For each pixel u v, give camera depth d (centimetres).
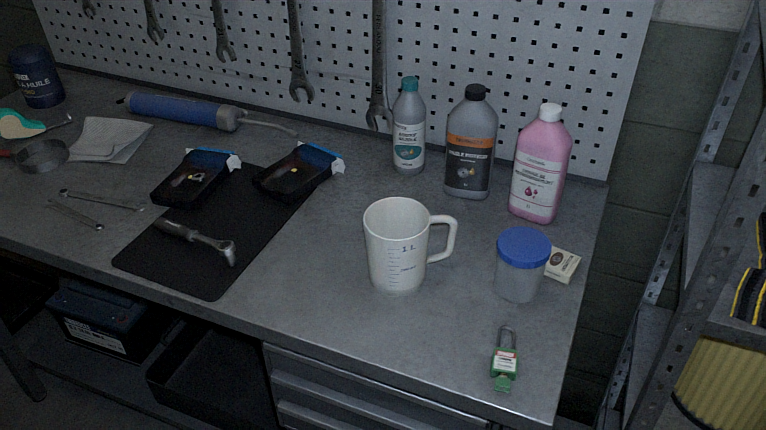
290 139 142.3
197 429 162.2
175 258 111.9
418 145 126.1
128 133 139.6
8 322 203.5
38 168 131.9
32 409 185.8
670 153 118.4
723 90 107.0
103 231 118.6
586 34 108.8
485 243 114.4
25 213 123.2
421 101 121.7
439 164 133.9
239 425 155.4
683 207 124.3
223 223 119.2
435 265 110.2
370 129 141.1
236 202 124.1
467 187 122.4
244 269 109.9
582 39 109.6
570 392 173.1
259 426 151.0
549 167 109.3
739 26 100.5
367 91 135.0
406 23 121.3
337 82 136.7
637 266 137.7
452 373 92.7
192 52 148.3
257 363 177.5
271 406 166.7
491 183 128.4
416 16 119.6
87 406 186.3
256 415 164.7
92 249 114.8
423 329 99.2
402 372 92.9
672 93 111.3
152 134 144.8
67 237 117.5
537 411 87.6
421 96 130.2
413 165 128.9
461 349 96.0
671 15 103.5
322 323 100.4
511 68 118.3
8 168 135.2
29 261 234.9
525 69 117.3
